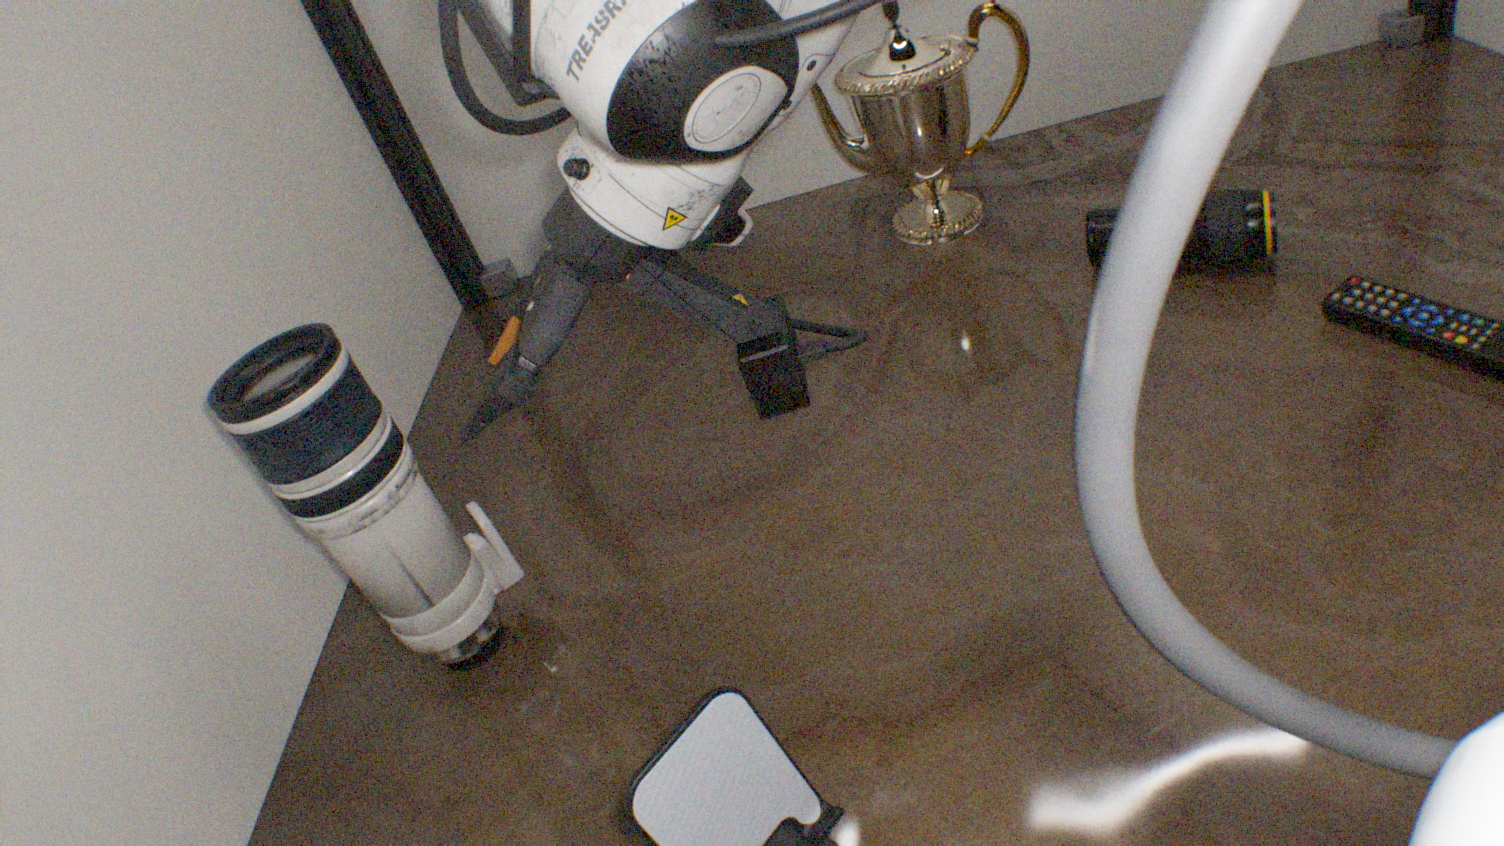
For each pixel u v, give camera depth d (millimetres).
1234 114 75
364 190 1033
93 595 545
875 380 829
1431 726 441
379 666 722
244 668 661
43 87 596
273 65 899
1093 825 463
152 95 708
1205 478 624
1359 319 678
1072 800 477
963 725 535
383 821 598
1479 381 609
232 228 778
